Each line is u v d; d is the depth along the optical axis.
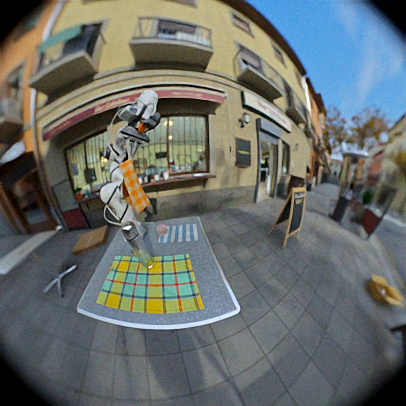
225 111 1.575
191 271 0.353
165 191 1.863
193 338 0.256
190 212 2.212
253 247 1.261
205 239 0.555
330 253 0.586
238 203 2.597
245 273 0.885
